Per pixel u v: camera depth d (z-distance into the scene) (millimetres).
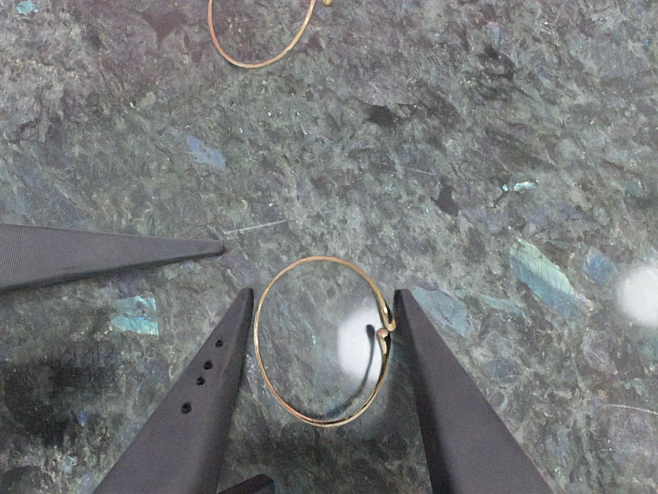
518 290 176
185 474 97
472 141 186
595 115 186
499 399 170
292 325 177
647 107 186
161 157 190
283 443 170
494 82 190
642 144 184
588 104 187
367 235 181
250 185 186
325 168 187
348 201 184
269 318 177
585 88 188
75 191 189
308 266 180
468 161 185
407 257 180
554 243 178
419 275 178
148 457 101
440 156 186
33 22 202
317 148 188
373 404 171
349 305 177
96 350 178
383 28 196
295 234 183
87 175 189
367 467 168
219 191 186
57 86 197
